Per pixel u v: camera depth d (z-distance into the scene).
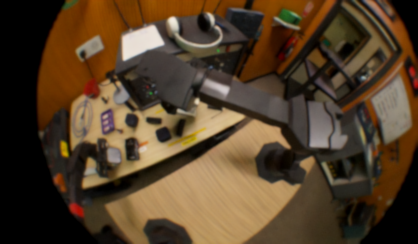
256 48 1.143
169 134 0.404
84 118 0.295
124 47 0.281
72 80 0.226
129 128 0.392
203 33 0.407
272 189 0.428
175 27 0.299
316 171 1.326
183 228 0.252
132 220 0.190
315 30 1.151
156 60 0.146
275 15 0.809
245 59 1.099
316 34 1.225
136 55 0.279
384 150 0.488
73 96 0.274
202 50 0.337
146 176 0.854
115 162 0.212
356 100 0.975
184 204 0.321
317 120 0.162
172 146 0.420
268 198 0.402
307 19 1.049
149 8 0.344
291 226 0.817
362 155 0.892
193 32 0.398
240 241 0.260
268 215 0.354
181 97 0.144
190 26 0.419
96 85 0.353
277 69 2.046
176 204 0.312
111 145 0.323
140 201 0.264
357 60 1.484
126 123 0.365
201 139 0.467
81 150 0.111
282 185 0.445
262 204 0.382
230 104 0.155
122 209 0.200
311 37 1.257
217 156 0.458
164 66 0.147
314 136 0.148
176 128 0.461
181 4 0.424
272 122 0.160
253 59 1.311
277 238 0.703
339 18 2.873
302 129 0.148
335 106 0.163
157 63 0.146
